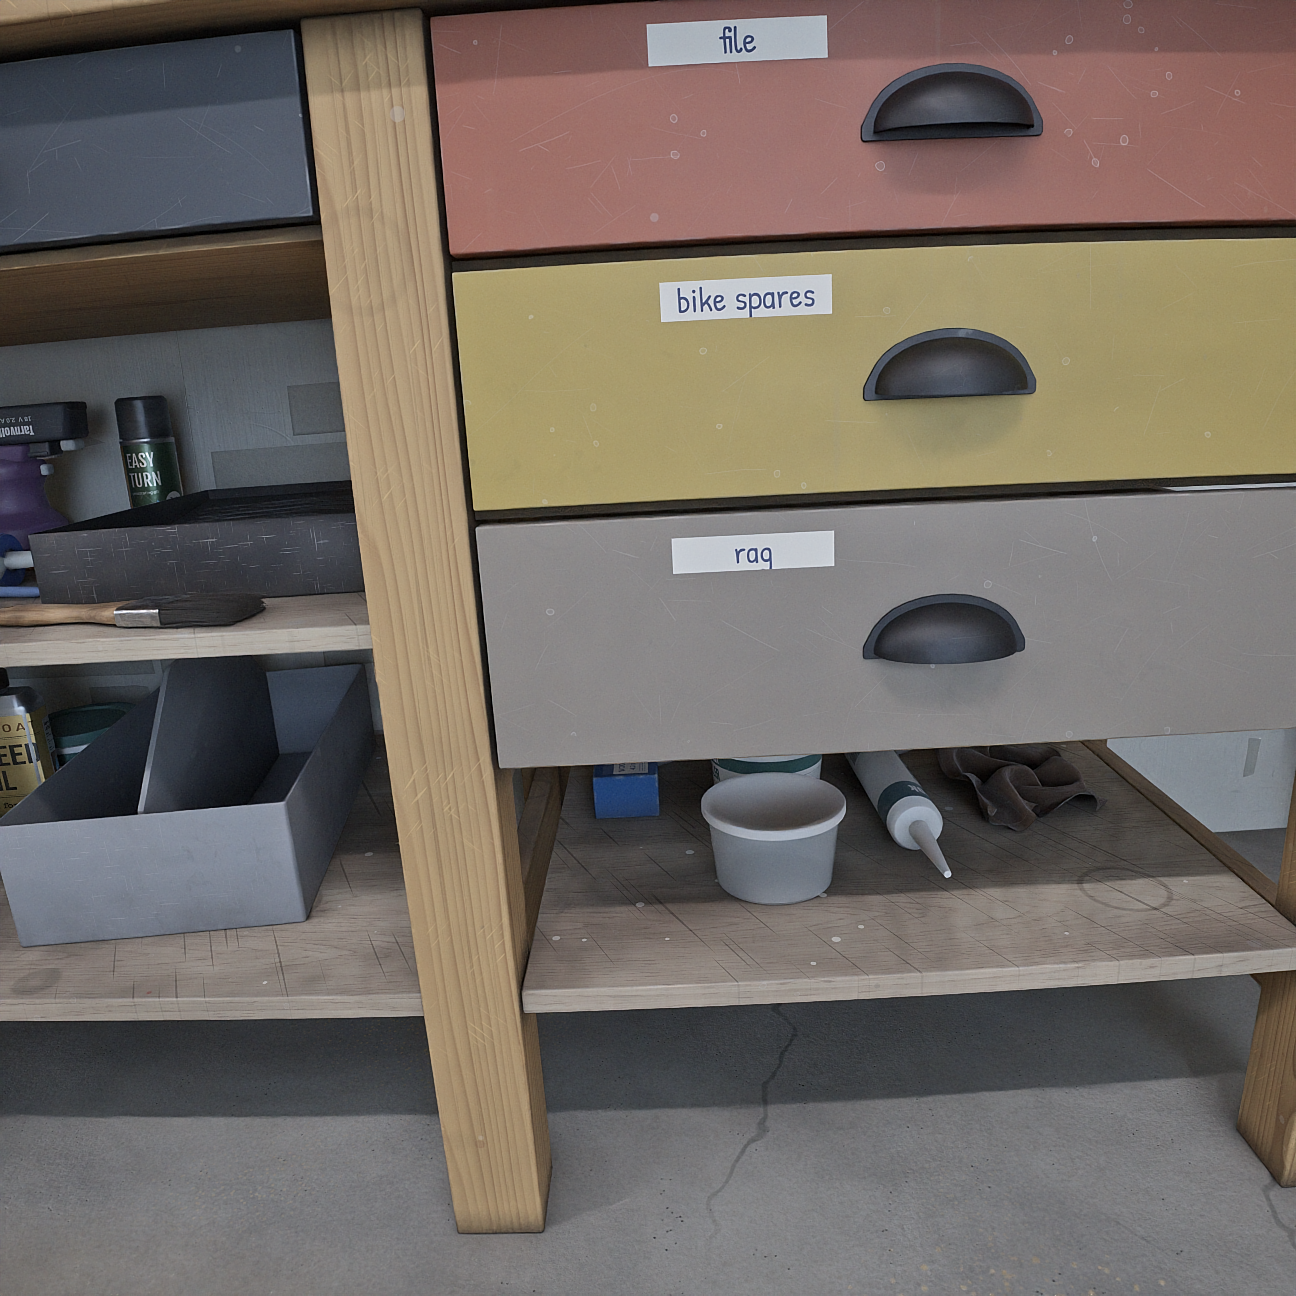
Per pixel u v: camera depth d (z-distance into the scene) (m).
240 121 0.528
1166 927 0.712
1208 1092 0.831
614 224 0.542
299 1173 0.803
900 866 0.832
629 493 0.582
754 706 0.617
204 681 0.927
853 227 0.541
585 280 0.550
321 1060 0.949
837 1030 0.956
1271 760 1.277
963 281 0.547
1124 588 0.594
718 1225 0.733
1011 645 0.587
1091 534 0.585
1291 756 1.275
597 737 0.623
